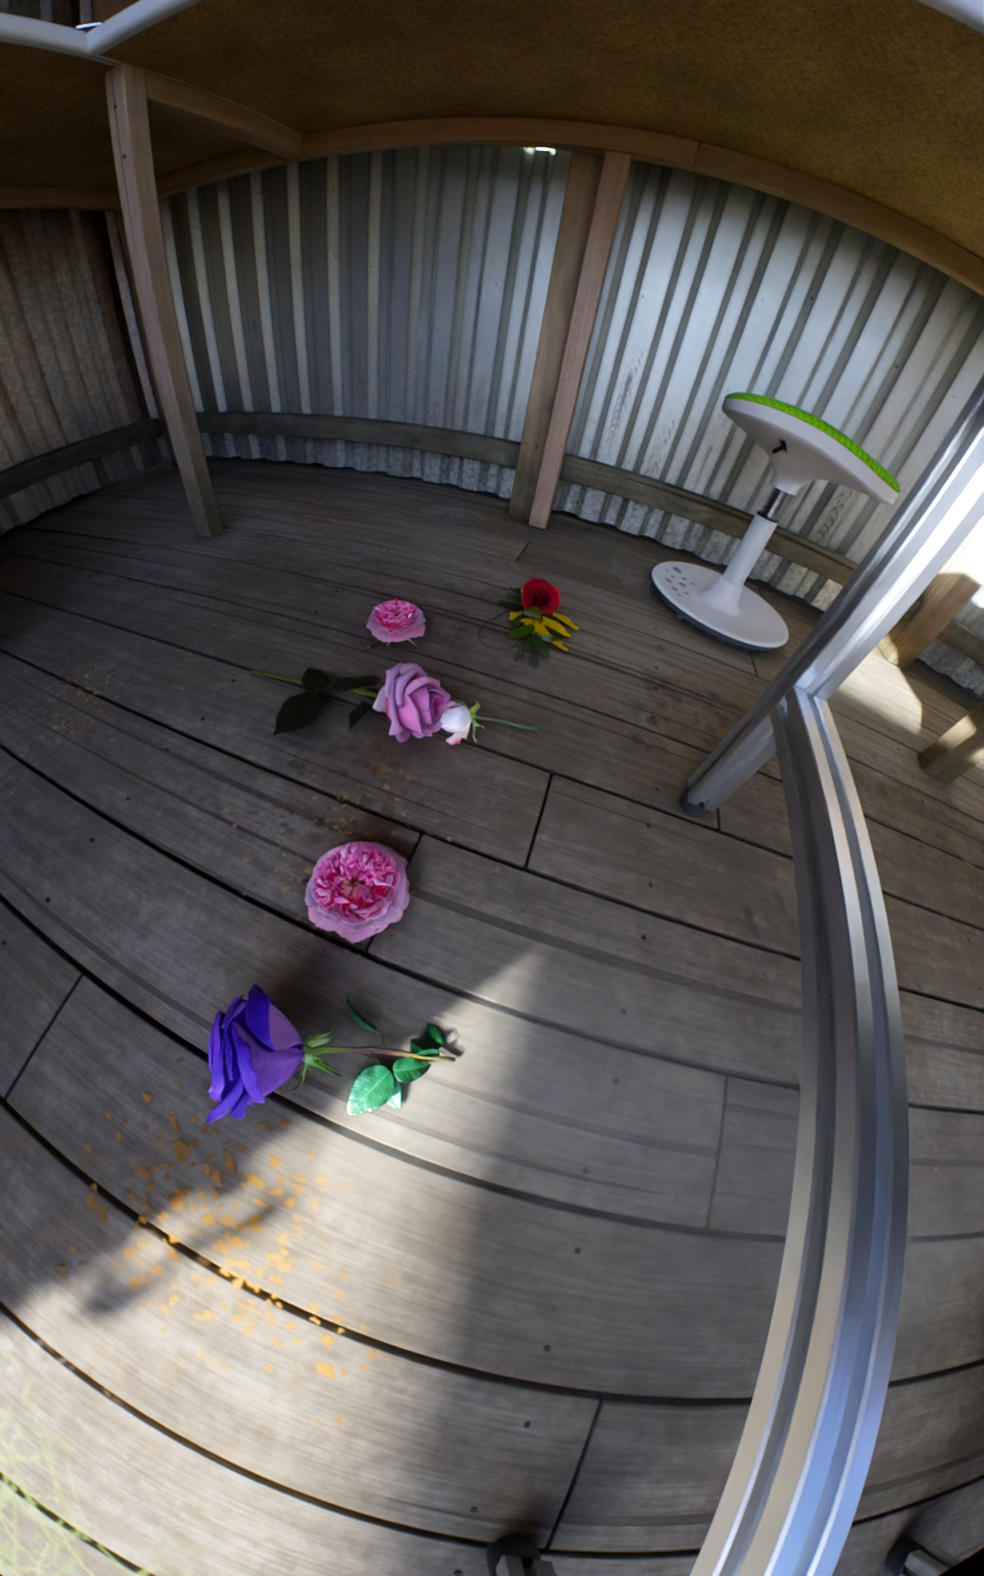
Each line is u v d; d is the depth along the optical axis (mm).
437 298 726
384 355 878
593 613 758
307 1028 304
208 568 725
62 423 794
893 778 602
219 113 273
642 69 196
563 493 1036
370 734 504
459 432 953
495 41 185
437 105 330
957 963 383
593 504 1025
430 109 342
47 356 654
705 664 708
